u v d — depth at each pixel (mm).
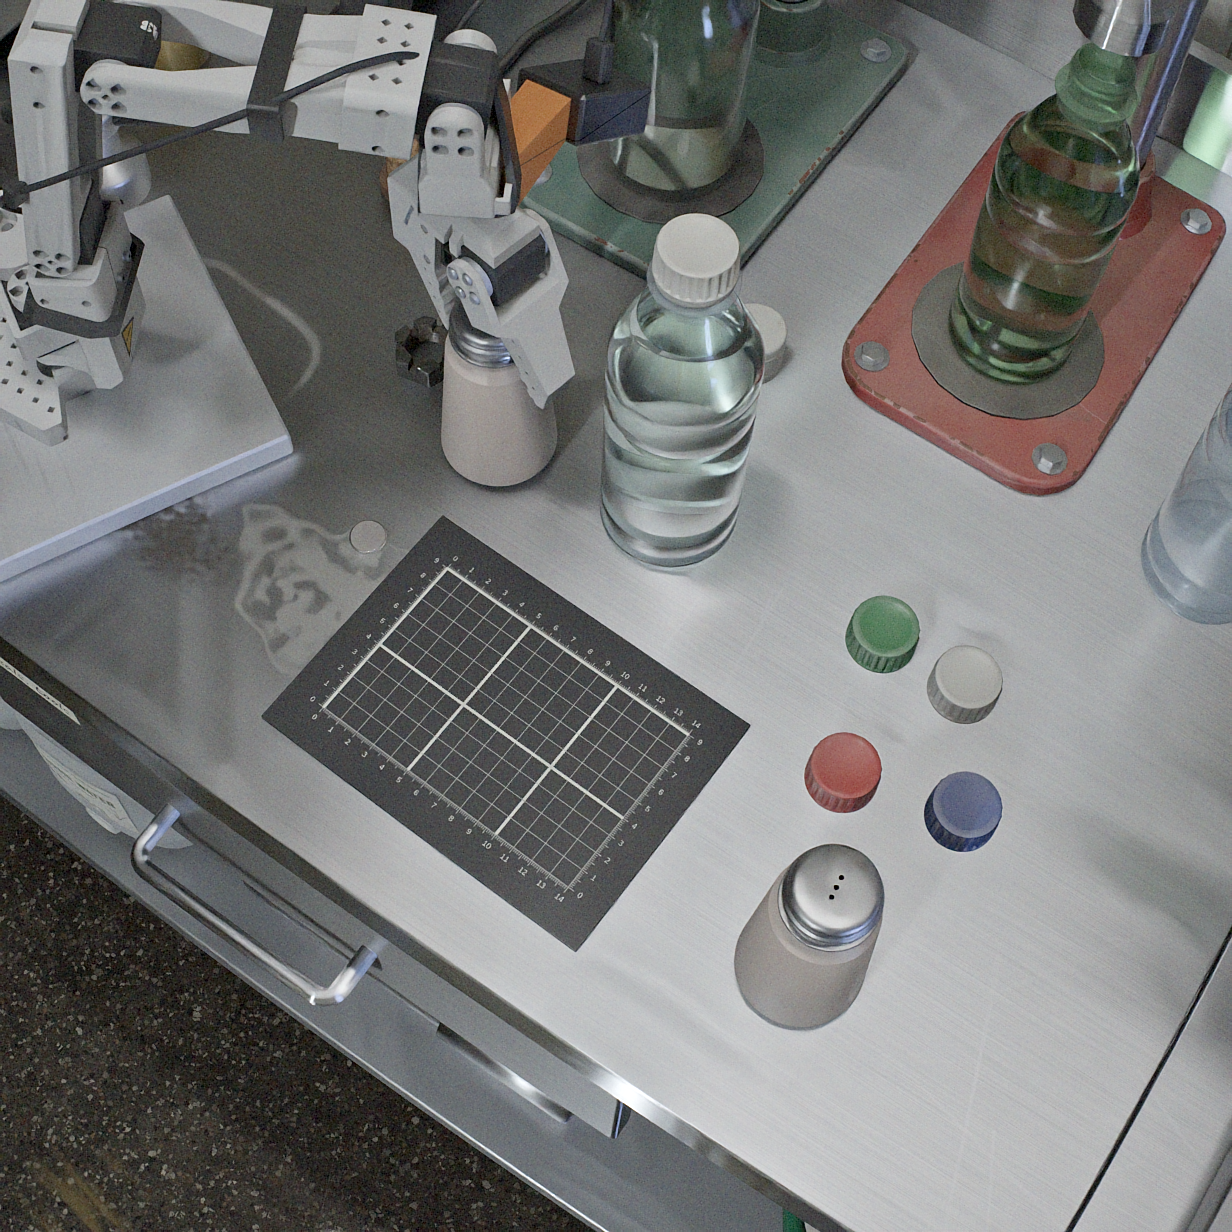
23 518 807
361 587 814
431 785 767
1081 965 739
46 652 794
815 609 815
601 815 762
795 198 920
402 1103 1566
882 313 879
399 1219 1518
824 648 806
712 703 788
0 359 831
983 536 835
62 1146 1534
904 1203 691
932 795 758
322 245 905
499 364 759
